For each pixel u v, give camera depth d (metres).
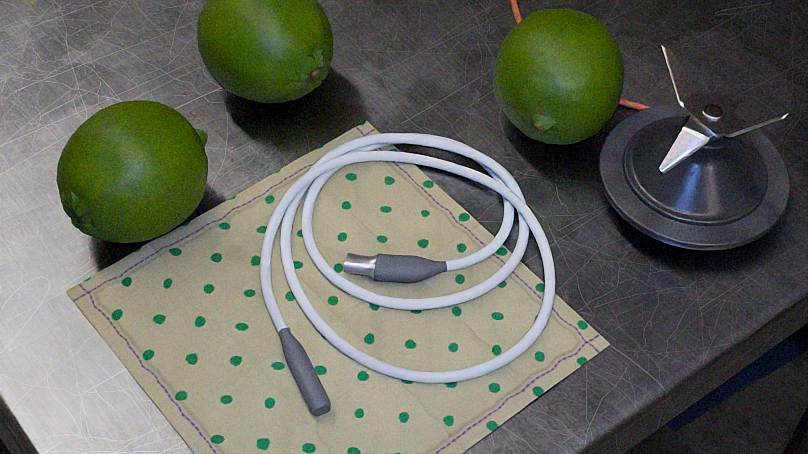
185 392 0.562
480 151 0.657
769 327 0.604
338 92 0.679
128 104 0.591
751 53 0.707
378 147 0.652
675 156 0.591
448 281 0.603
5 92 0.672
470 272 0.607
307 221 0.617
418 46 0.703
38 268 0.603
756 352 0.618
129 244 0.613
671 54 0.596
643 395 0.571
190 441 0.548
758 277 0.613
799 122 0.676
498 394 0.567
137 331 0.582
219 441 0.549
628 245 0.622
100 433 0.550
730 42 0.712
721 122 0.594
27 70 0.682
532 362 0.577
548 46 0.620
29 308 0.589
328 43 0.645
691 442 1.589
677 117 0.647
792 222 0.634
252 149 0.653
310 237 0.612
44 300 0.592
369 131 0.661
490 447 0.552
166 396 0.561
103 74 0.682
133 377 0.568
